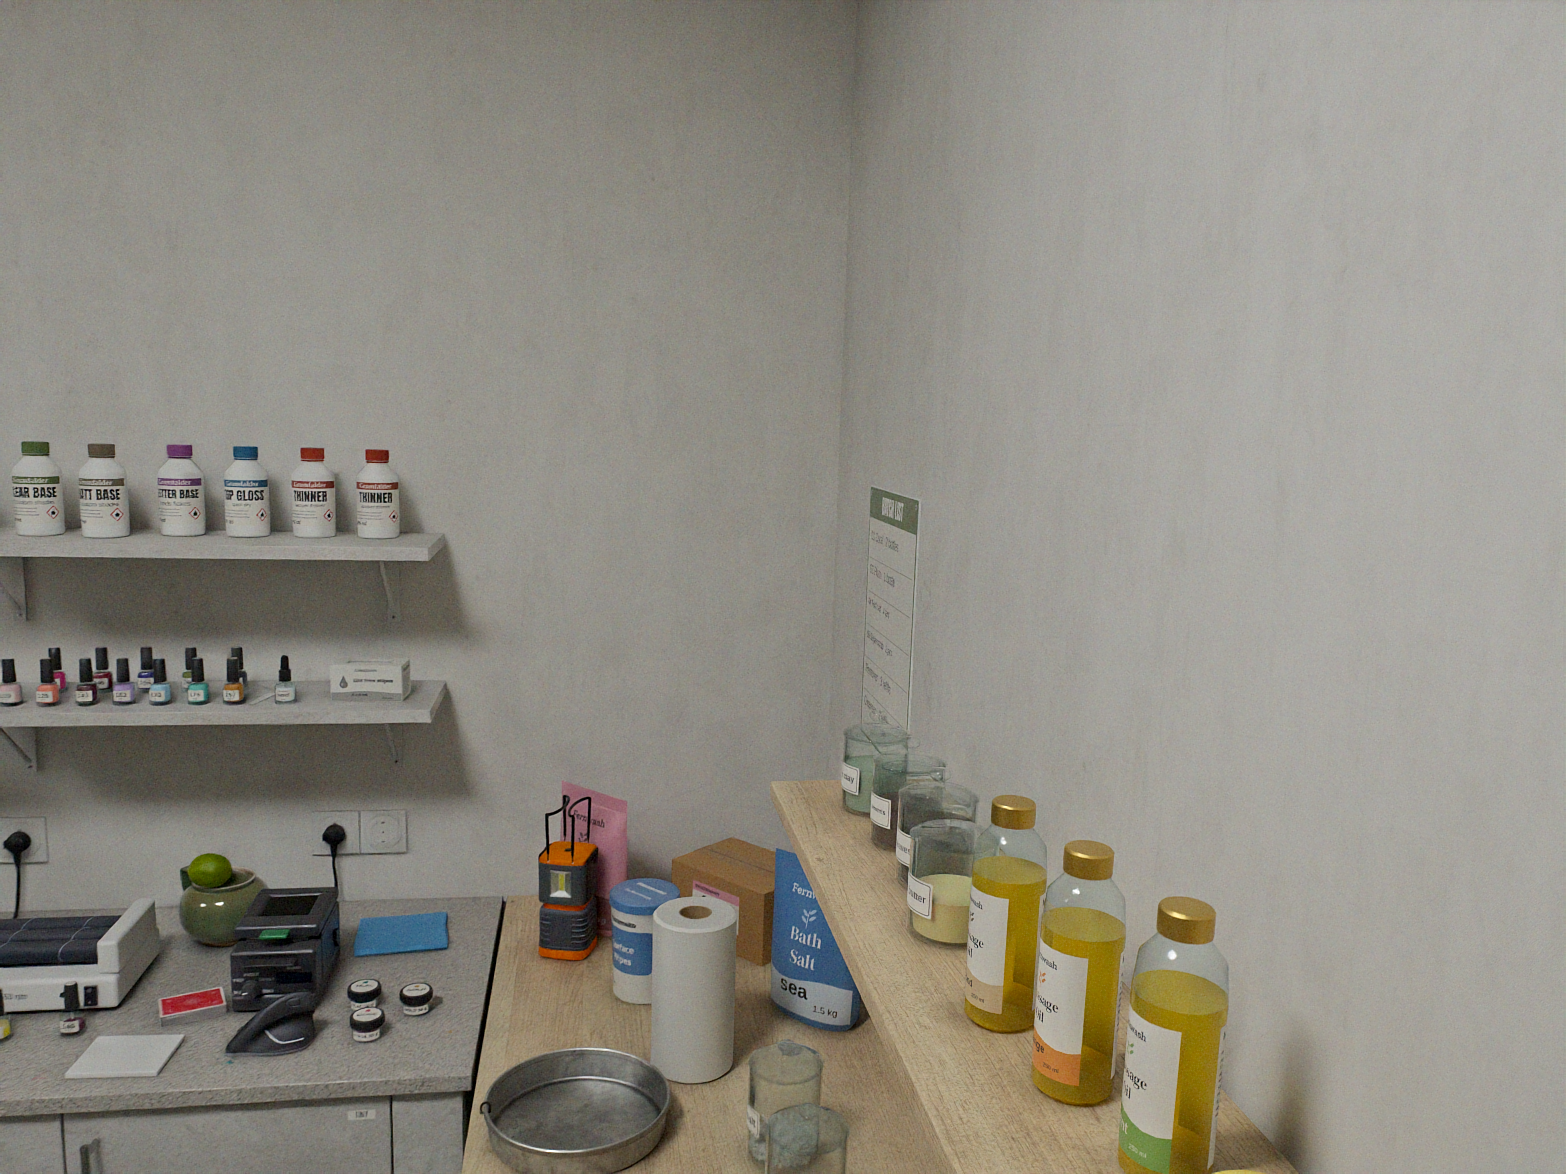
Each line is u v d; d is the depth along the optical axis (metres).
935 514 1.618
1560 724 0.576
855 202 2.121
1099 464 1.099
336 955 1.962
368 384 2.099
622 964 1.870
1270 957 0.819
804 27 2.115
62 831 2.140
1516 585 0.604
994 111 1.392
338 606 2.152
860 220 2.081
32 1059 1.670
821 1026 1.816
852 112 2.151
